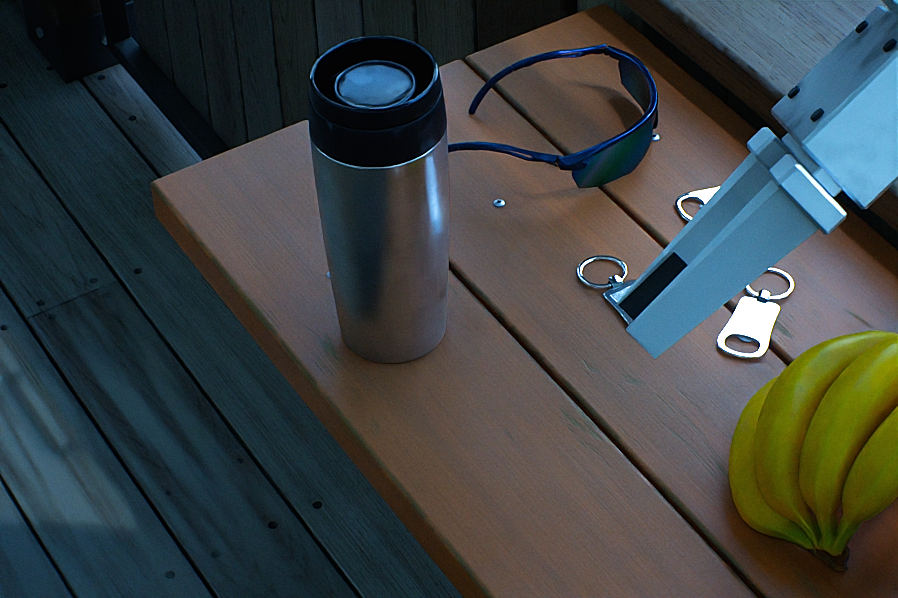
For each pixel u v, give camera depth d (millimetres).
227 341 2750
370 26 2303
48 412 2665
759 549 1228
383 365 1352
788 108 860
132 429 2639
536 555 1232
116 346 2750
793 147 860
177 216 1469
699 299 834
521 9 1772
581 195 1467
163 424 2644
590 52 1532
